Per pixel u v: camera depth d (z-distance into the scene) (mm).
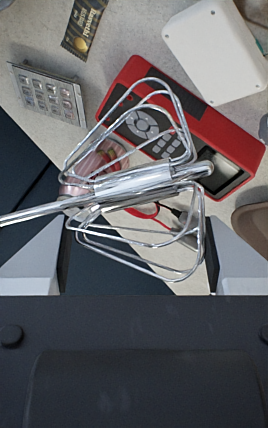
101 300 129
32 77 614
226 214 702
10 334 118
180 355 102
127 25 510
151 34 506
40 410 90
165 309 127
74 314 125
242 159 536
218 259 163
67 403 91
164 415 90
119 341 119
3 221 187
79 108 625
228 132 543
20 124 755
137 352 104
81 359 100
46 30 568
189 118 529
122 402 91
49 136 746
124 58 549
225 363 99
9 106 729
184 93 539
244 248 165
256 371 98
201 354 103
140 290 1420
